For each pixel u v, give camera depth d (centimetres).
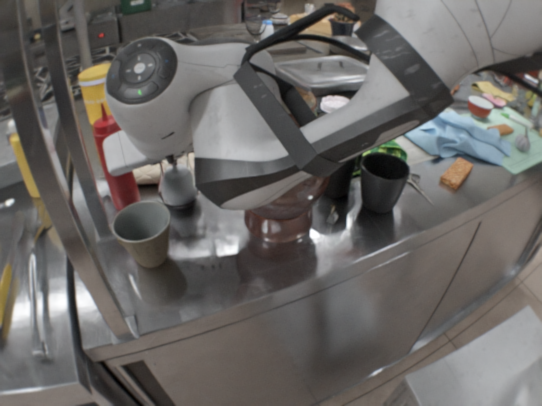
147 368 52.6
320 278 52.5
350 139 27.4
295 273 52.6
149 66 28.7
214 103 33.0
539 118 105.5
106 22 279.6
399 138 84.8
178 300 48.5
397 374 121.4
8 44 18.7
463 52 21.9
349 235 58.7
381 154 63.1
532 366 42.1
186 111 35.7
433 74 23.0
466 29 20.5
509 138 88.4
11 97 21.2
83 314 45.4
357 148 29.0
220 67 32.0
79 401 40.0
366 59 34.4
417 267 67.5
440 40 21.7
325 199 66.1
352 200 65.9
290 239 57.5
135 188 63.2
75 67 144.1
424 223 60.6
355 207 64.3
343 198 66.3
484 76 139.0
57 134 84.7
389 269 61.9
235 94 32.7
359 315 68.3
